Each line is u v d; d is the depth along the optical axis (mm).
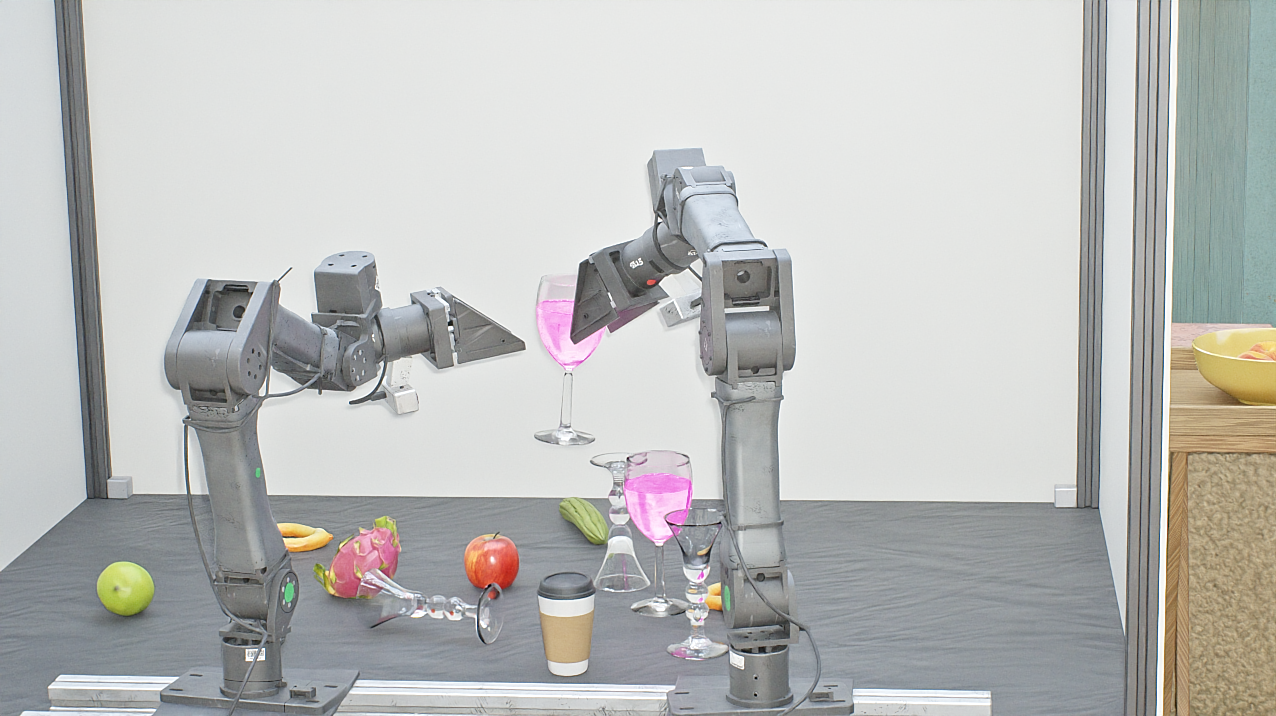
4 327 3521
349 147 3738
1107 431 3510
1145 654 2659
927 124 3642
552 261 3740
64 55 3725
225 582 2830
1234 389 4092
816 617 3247
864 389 3729
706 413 3761
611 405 3774
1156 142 2546
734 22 3642
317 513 3756
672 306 2985
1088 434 3683
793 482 3768
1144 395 2604
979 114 3631
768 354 2732
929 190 3660
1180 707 4236
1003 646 3125
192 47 3733
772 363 2739
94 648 3188
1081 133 3612
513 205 3729
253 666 2769
